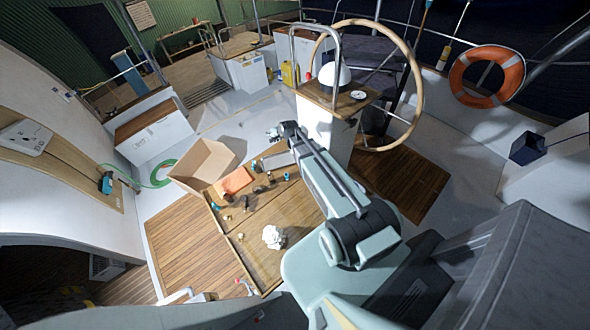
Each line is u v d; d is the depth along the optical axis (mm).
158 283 1330
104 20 3425
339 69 663
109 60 4008
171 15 4419
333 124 923
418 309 355
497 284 165
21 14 2843
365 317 115
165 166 2158
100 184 1385
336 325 139
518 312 147
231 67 2866
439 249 403
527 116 1367
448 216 1463
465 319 152
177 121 2271
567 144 1003
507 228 210
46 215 792
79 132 1461
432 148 1965
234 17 5643
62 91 1431
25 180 798
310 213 880
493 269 177
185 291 462
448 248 361
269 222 870
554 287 156
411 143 2042
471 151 1879
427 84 2134
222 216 910
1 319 886
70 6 3028
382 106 2199
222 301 428
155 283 1331
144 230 1652
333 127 943
